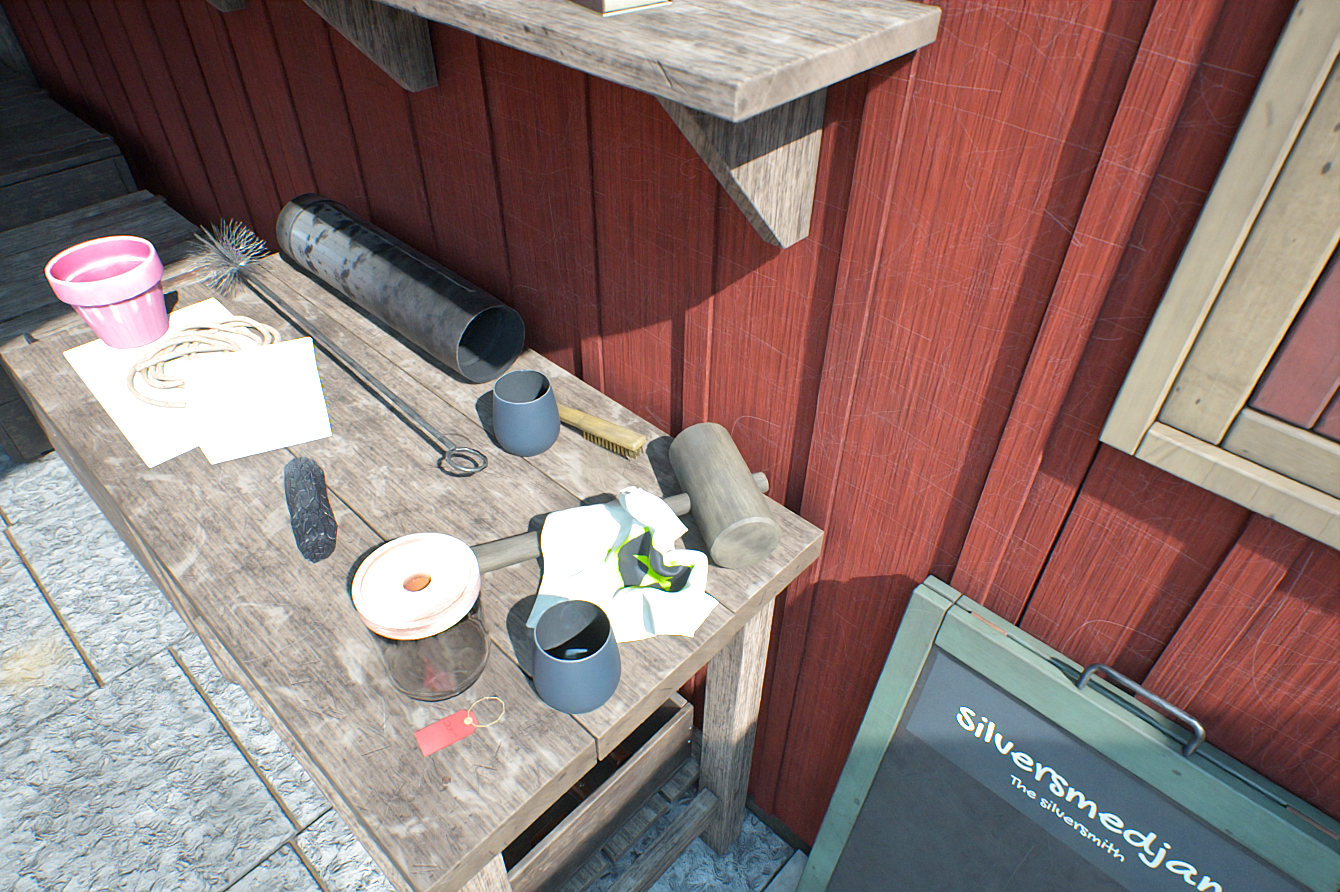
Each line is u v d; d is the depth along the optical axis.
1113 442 0.691
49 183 1.976
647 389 1.159
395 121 1.289
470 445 1.104
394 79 1.118
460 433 1.122
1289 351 0.586
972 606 0.895
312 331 1.210
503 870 0.860
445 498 1.029
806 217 0.803
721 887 1.451
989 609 0.906
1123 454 0.712
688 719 1.293
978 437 0.808
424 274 1.201
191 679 1.769
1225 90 0.542
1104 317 0.667
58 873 1.463
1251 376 0.607
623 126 0.945
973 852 0.984
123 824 1.527
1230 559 0.682
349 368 1.231
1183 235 0.599
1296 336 0.578
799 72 0.538
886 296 0.805
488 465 1.075
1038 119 0.631
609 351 1.180
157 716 1.691
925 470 0.875
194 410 1.035
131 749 1.637
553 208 1.111
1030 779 0.891
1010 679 0.859
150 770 1.605
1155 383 0.644
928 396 0.827
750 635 1.072
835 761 1.283
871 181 0.747
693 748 1.406
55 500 2.149
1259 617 0.696
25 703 1.712
